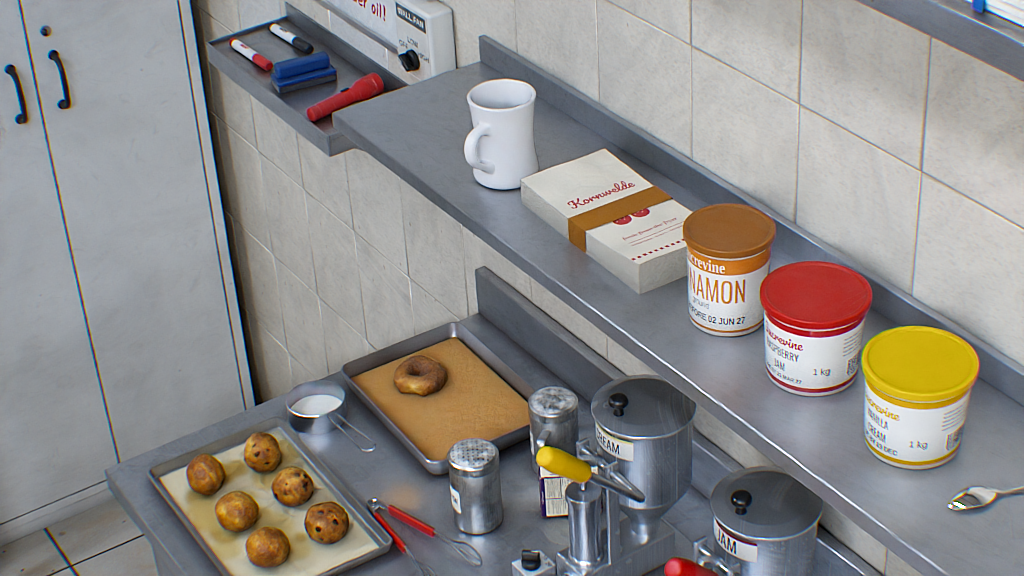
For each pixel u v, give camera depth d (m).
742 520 2.038
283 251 3.674
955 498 1.731
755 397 1.904
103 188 3.580
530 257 2.165
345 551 2.433
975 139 1.807
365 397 2.685
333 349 3.624
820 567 2.301
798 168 2.087
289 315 3.781
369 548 2.436
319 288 3.570
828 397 1.897
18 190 3.466
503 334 2.862
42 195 3.503
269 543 2.382
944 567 1.659
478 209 2.267
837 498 1.767
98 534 3.847
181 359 3.882
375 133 2.454
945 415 1.745
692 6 2.153
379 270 3.273
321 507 2.434
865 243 2.027
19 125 3.405
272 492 2.549
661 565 2.364
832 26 1.941
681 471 2.248
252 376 4.154
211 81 3.694
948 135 1.841
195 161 3.681
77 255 3.612
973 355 1.770
